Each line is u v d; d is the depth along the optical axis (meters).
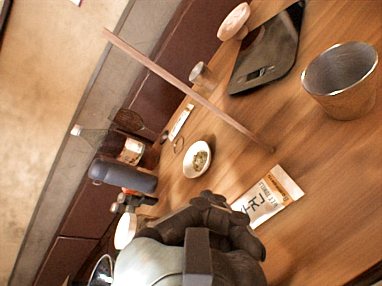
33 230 1.305
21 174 1.042
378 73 0.199
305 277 0.178
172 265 0.091
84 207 1.238
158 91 0.965
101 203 1.270
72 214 1.237
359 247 0.155
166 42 0.847
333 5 0.294
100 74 0.900
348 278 0.152
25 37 0.719
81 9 0.735
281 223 0.222
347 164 0.191
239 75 0.416
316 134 0.233
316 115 0.243
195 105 0.590
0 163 0.964
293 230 0.207
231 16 0.500
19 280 1.579
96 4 0.743
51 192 1.179
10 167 0.996
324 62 0.199
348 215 0.172
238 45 0.522
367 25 0.231
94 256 1.656
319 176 0.209
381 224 0.149
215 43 0.922
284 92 0.307
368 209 0.161
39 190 1.143
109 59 0.876
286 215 0.221
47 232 1.363
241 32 0.498
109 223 1.415
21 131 0.916
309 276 0.176
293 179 0.233
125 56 0.893
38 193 1.152
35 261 1.504
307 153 0.232
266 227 0.235
